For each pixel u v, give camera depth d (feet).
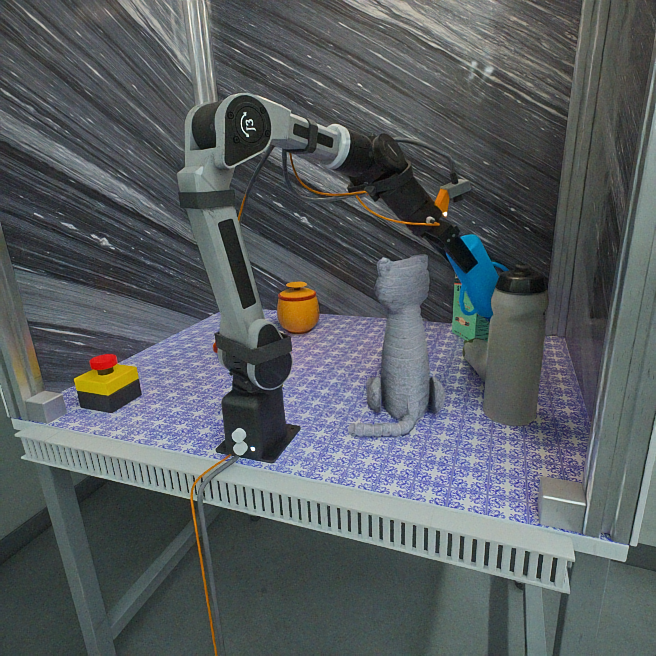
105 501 5.275
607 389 1.350
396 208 2.313
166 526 4.858
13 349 2.287
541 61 2.882
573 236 3.005
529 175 3.098
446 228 2.196
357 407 2.384
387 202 2.317
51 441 2.212
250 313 1.858
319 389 2.597
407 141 2.277
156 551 4.542
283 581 4.149
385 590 4.021
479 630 3.652
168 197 3.422
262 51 3.454
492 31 2.921
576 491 1.548
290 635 3.670
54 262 2.599
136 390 2.574
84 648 3.649
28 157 2.419
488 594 3.949
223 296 1.837
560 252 3.061
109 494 5.388
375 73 3.231
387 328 2.319
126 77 2.981
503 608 3.822
